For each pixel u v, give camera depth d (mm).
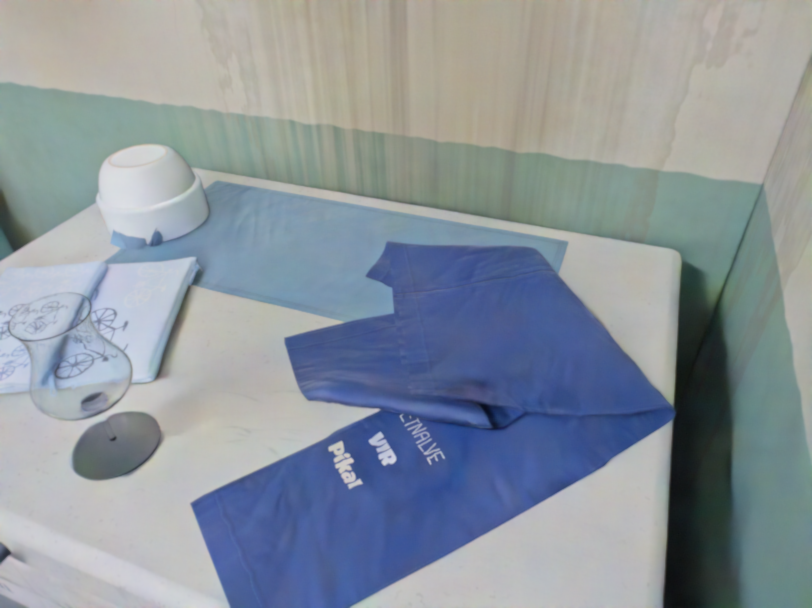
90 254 673
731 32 596
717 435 626
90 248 683
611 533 393
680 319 808
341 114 812
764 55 597
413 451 445
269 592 364
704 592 544
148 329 549
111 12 850
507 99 718
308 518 403
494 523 398
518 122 729
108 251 677
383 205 749
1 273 646
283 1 747
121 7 839
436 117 764
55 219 1187
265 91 834
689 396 832
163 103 913
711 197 698
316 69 786
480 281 597
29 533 404
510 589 365
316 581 369
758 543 435
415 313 569
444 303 580
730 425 584
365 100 787
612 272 626
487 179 790
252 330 563
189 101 893
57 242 695
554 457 439
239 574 374
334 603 359
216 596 365
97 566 385
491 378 498
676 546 702
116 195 656
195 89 876
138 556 387
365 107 793
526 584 367
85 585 411
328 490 420
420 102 760
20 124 1059
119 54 889
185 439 462
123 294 594
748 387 551
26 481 434
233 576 373
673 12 604
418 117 774
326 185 892
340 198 766
